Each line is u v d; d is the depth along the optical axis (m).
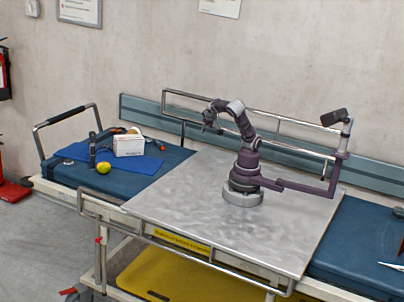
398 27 1.871
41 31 2.737
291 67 2.132
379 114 2.027
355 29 1.949
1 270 2.533
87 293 2.251
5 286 2.425
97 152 2.181
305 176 2.131
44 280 2.494
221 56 2.271
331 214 1.847
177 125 2.506
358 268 1.577
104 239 1.950
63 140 2.974
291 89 2.169
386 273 1.562
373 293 1.537
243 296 2.227
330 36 2.005
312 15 2.008
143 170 2.074
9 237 2.803
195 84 2.392
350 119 1.575
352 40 1.970
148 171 2.070
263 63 2.186
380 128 2.046
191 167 2.112
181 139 2.417
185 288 2.242
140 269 2.339
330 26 1.990
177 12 2.295
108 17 2.489
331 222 1.826
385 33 1.901
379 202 2.167
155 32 2.391
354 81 2.026
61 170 2.028
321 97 2.118
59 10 2.610
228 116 2.370
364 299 1.552
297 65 2.116
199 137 2.469
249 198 1.819
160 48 2.411
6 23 2.843
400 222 1.870
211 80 2.342
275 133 2.275
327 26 1.996
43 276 2.522
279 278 1.647
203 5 2.216
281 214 1.814
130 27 2.448
